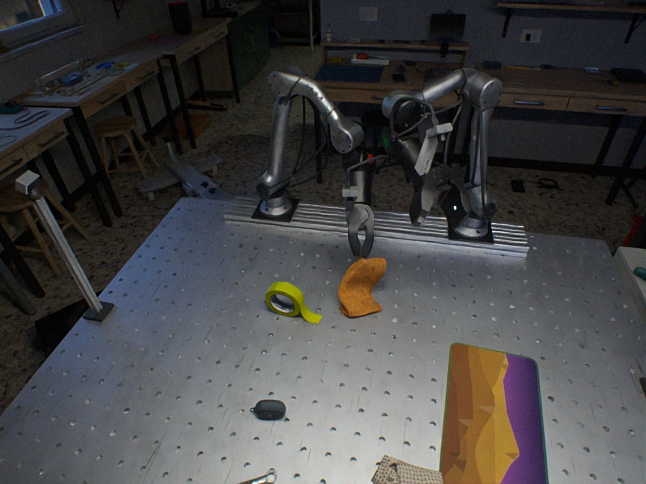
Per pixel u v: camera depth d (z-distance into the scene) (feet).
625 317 3.421
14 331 6.528
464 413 2.825
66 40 8.639
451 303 3.617
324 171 10.139
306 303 3.673
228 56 13.275
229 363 3.213
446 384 3.013
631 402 2.835
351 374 3.106
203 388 3.050
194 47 10.640
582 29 7.929
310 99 3.591
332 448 2.682
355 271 3.475
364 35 8.897
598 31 7.886
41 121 6.721
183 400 2.978
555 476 2.488
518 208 8.704
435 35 8.191
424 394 2.958
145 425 2.835
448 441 2.681
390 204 8.959
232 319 3.556
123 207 9.208
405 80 7.908
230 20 12.239
